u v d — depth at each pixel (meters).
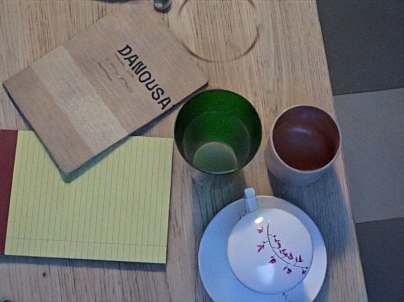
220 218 0.814
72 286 0.810
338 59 1.667
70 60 0.869
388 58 1.669
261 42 0.881
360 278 0.815
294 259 0.707
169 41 0.876
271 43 0.881
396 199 1.590
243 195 0.836
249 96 0.865
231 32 0.884
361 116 1.635
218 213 0.811
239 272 0.709
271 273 0.703
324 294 0.810
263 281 0.704
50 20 0.886
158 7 0.885
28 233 0.816
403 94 1.648
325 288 0.812
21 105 0.852
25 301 0.805
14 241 0.813
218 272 0.806
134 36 0.877
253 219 0.720
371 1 1.703
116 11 0.885
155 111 0.853
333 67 1.663
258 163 0.845
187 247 0.821
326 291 0.811
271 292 0.706
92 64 0.868
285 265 0.704
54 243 0.813
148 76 0.865
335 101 1.643
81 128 0.842
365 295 0.810
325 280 0.814
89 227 0.818
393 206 1.587
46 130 0.840
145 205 0.824
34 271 0.813
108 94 0.858
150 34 0.878
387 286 1.545
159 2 0.893
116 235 0.816
